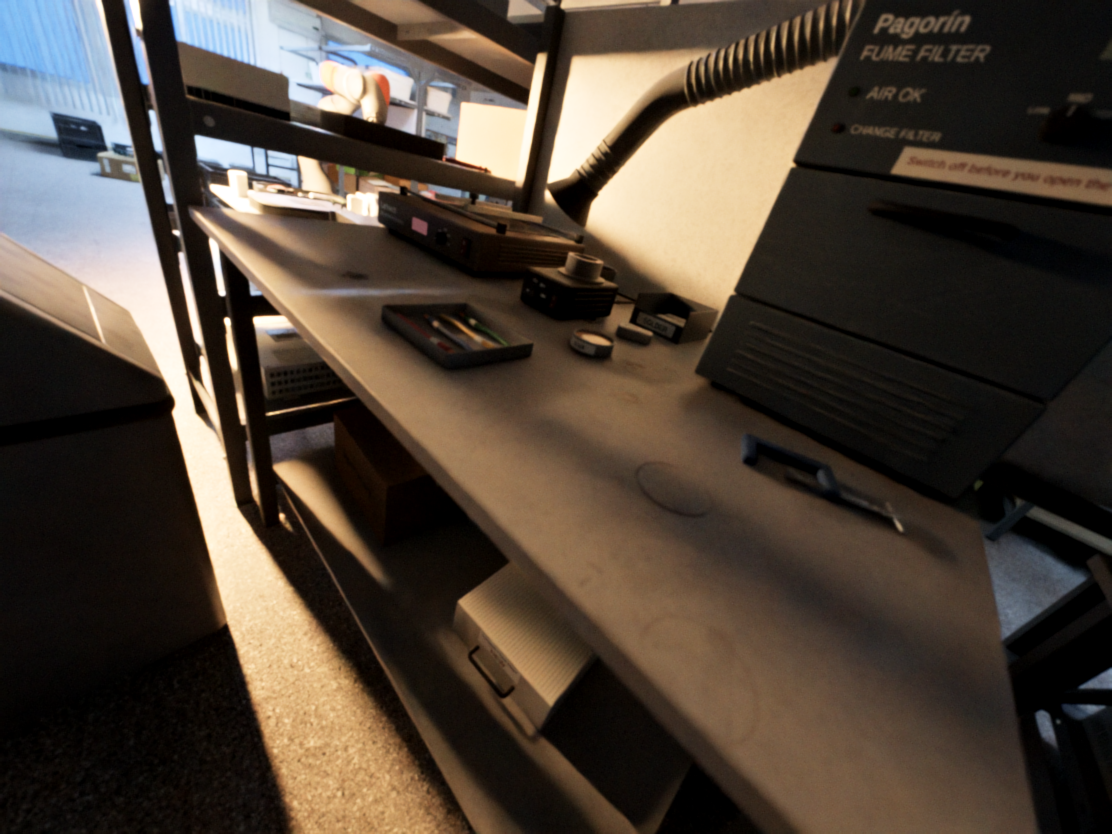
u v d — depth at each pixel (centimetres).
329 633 96.9
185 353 144.1
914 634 25.6
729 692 19.6
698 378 58.8
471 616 78.3
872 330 41.7
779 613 24.5
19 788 65.9
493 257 79.1
